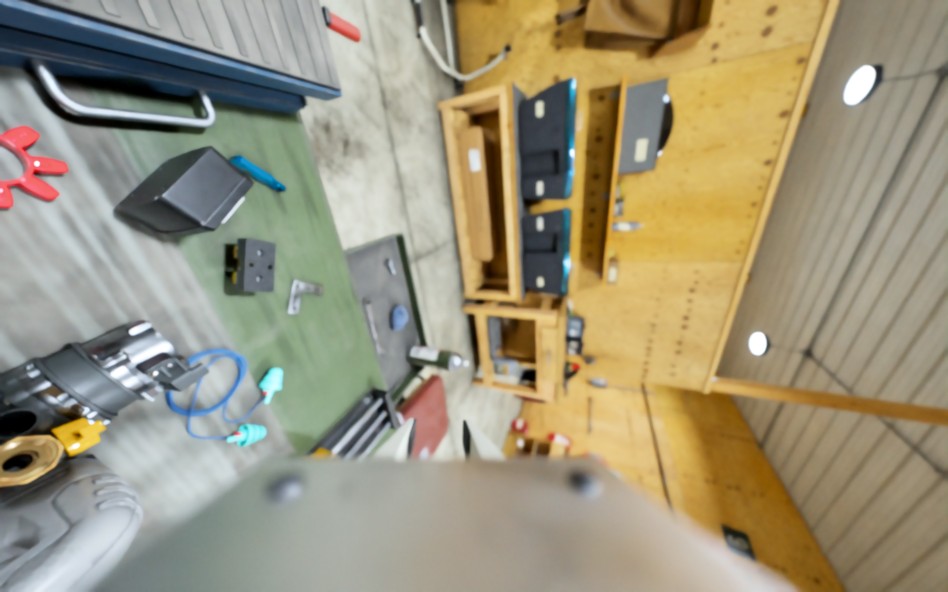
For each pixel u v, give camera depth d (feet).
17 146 0.767
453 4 6.435
